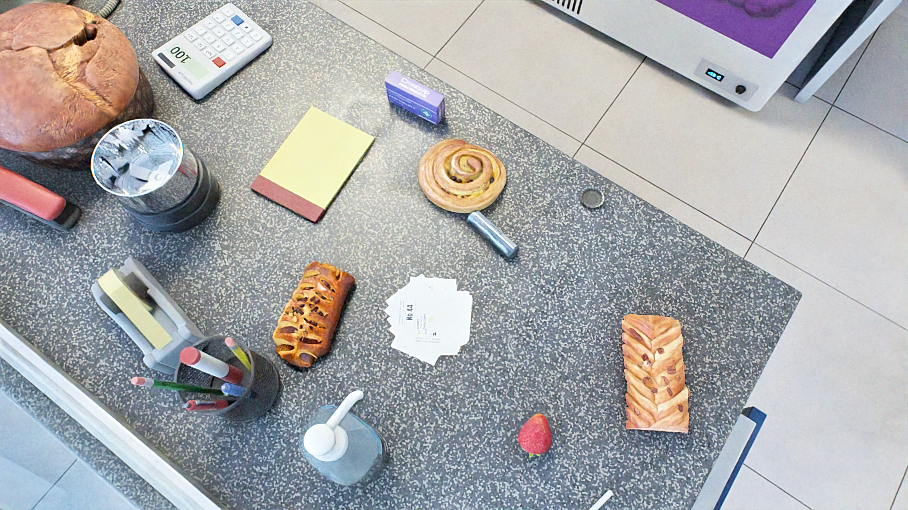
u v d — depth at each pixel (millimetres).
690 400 699
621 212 786
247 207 788
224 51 859
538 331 728
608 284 750
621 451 679
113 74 746
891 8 1570
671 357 682
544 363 714
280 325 713
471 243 770
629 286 749
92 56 739
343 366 712
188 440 682
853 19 1838
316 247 767
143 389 703
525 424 664
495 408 695
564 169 809
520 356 717
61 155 758
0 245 768
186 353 579
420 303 723
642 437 684
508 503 659
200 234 774
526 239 772
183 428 687
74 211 777
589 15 1985
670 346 686
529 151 819
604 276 754
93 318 734
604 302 742
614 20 1937
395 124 834
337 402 697
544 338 725
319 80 860
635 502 660
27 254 763
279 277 753
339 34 890
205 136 826
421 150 819
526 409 695
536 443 648
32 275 753
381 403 697
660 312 737
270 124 834
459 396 700
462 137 827
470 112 841
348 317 734
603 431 687
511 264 759
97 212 785
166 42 883
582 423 690
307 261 760
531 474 669
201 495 644
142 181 757
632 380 688
